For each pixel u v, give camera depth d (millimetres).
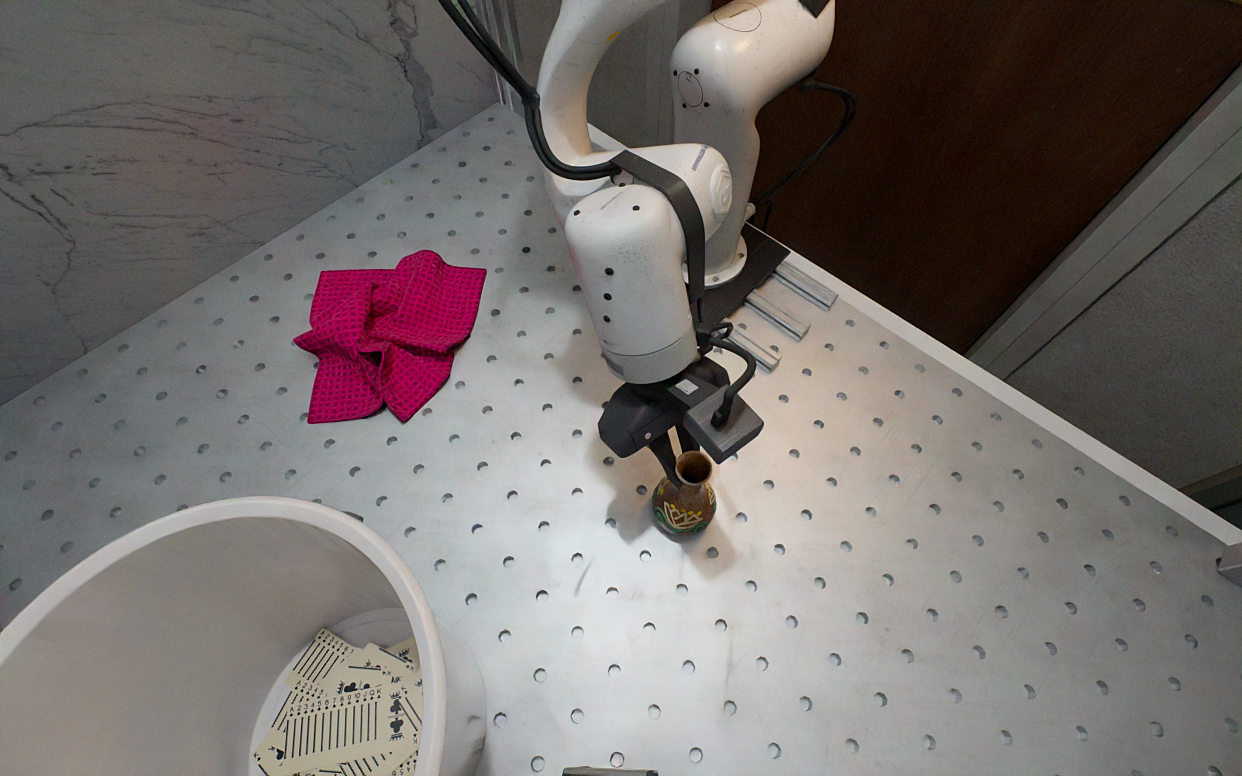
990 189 1164
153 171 672
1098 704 554
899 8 1053
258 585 462
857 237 1464
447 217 857
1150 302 1009
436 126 926
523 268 811
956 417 702
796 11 534
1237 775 527
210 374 723
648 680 561
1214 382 1028
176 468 663
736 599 598
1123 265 986
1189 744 539
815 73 605
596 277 388
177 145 675
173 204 709
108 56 583
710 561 616
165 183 689
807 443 684
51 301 673
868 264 1499
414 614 344
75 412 696
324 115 782
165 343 745
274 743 511
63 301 682
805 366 736
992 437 690
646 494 652
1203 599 610
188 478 657
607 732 539
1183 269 942
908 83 1131
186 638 443
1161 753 535
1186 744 539
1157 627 588
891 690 558
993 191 1163
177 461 667
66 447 674
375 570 447
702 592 601
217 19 632
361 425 691
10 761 340
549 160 425
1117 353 1110
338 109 791
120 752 407
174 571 397
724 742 536
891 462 673
